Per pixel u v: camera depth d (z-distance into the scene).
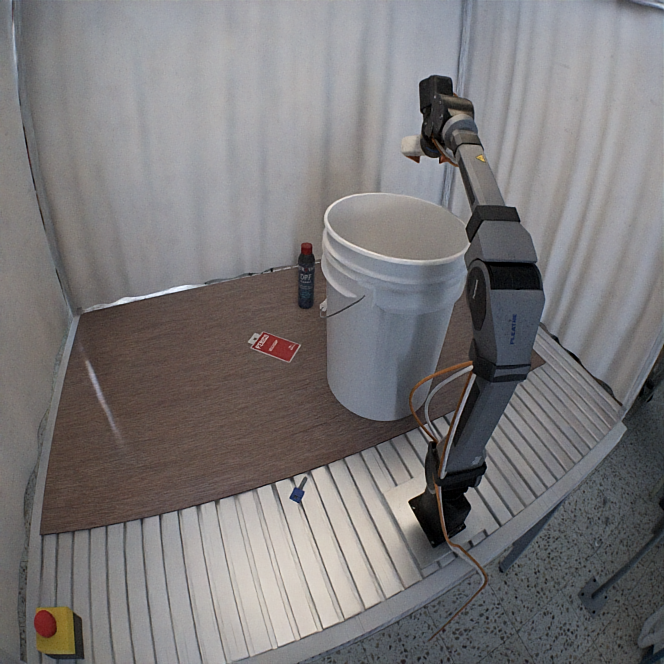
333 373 0.809
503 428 0.758
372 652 1.059
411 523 0.590
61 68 0.734
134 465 0.660
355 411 0.793
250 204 1.139
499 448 0.726
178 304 1.098
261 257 1.235
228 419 0.772
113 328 0.994
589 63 0.712
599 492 1.471
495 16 0.971
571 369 0.899
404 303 0.619
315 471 0.686
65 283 0.972
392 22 1.023
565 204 0.897
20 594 0.993
